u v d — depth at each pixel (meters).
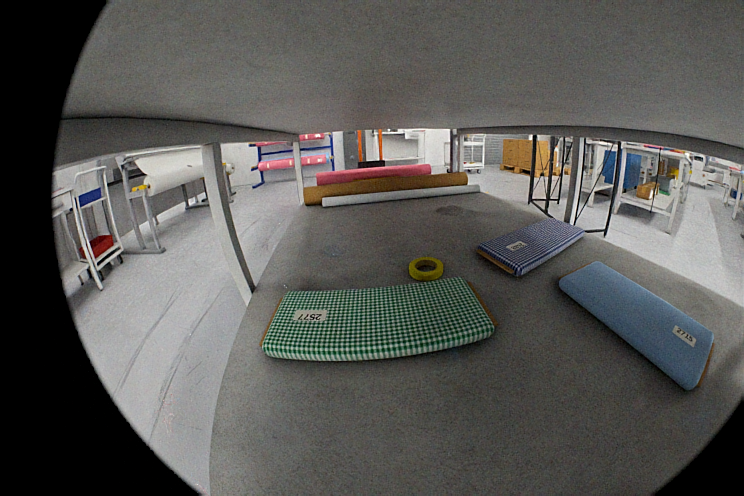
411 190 1.683
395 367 0.372
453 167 2.565
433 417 0.256
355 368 0.359
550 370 0.322
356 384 0.319
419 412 0.267
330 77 0.290
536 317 0.491
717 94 0.082
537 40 0.166
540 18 0.124
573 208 1.064
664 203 1.476
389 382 0.333
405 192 1.659
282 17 0.106
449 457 0.174
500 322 0.494
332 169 4.596
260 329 0.405
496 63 0.253
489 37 0.177
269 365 0.310
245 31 0.103
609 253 0.740
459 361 0.387
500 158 6.326
